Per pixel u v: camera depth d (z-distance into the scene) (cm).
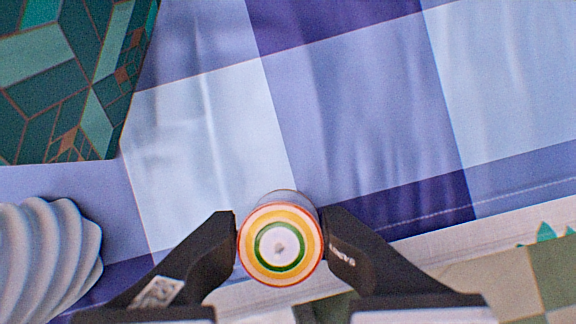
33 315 18.4
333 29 22.8
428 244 23.3
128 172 23.4
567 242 103.1
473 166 22.9
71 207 22.6
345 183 23.1
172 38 23.0
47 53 15.1
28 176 23.5
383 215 23.2
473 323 11.6
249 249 17.4
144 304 13.2
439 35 22.7
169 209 23.4
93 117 19.7
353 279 16.6
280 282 17.5
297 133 23.1
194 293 15.4
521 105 22.7
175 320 11.5
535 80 22.7
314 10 22.7
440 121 22.9
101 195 23.5
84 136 19.4
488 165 22.9
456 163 22.9
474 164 22.9
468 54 22.7
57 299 19.3
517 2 22.5
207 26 22.9
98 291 23.7
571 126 22.7
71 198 23.5
